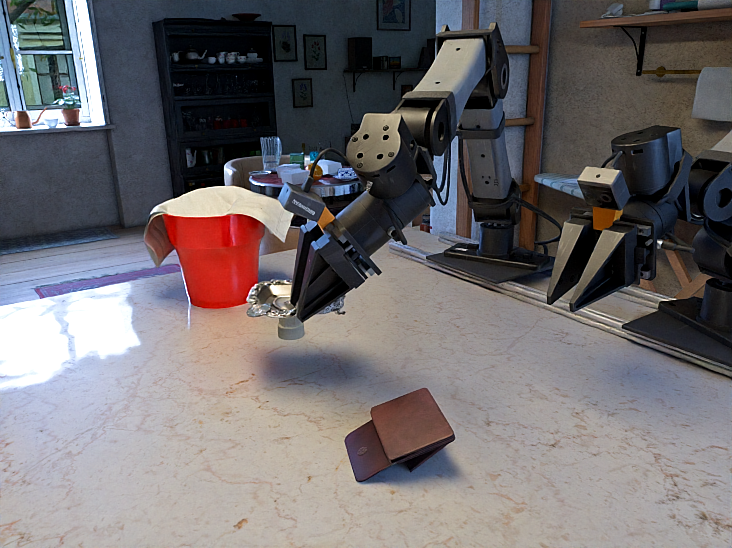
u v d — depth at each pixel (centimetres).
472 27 224.2
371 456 60.7
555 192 270.1
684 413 69.2
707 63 206.6
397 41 641.5
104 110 498.9
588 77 245.4
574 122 254.9
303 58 588.7
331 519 54.0
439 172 275.9
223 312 101.2
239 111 565.7
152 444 65.5
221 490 58.1
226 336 91.9
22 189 502.2
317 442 65.2
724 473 59.0
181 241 97.9
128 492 58.0
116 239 501.0
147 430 68.1
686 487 57.2
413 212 69.9
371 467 59.3
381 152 62.4
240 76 557.9
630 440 64.5
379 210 68.7
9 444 66.0
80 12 487.6
